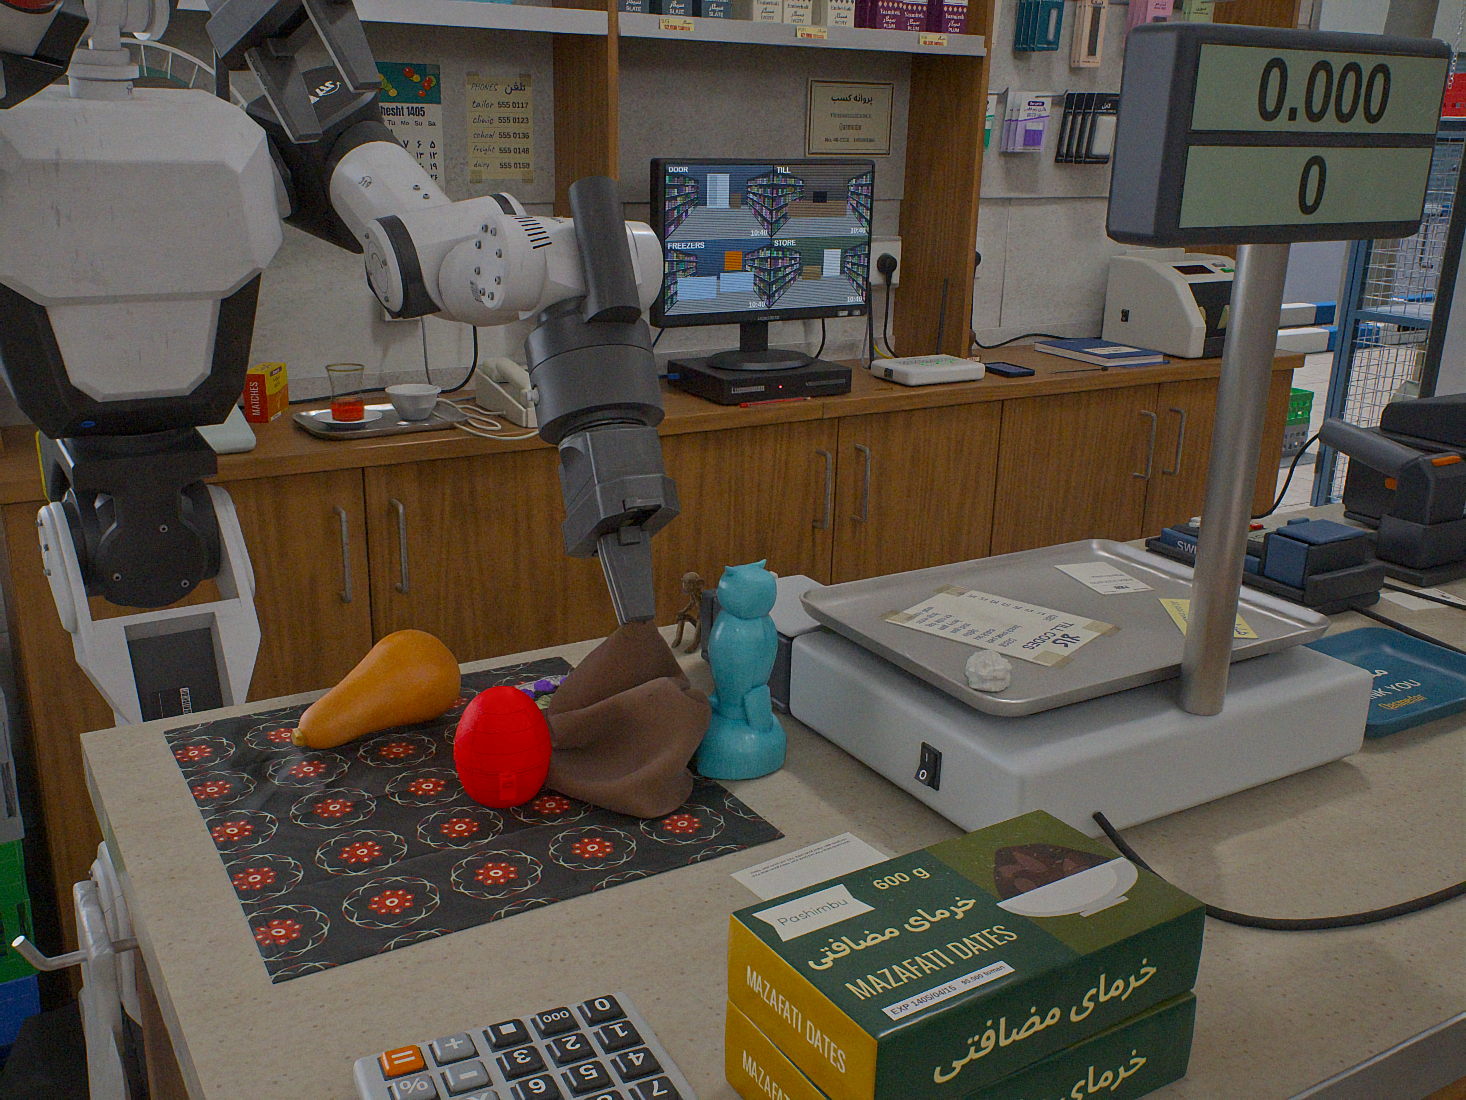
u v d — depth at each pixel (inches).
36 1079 67.14
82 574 53.55
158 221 47.63
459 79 87.79
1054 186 115.56
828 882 24.71
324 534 78.03
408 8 77.17
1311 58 28.61
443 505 81.26
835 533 97.08
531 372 37.26
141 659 53.30
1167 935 23.94
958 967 22.33
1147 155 27.93
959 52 96.67
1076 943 23.08
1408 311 184.00
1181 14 117.58
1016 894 24.49
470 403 89.32
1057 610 39.05
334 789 35.02
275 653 78.47
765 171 90.26
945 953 22.70
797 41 89.89
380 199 48.63
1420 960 29.12
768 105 99.64
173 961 27.99
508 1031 24.97
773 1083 23.28
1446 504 53.37
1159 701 34.64
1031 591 40.58
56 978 86.01
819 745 38.27
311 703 40.02
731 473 91.15
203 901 30.10
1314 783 36.83
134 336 48.99
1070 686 33.80
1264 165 28.76
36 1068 67.90
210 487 56.52
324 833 32.94
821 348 105.13
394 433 79.92
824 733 37.71
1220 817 34.87
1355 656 45.31
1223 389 31.76
